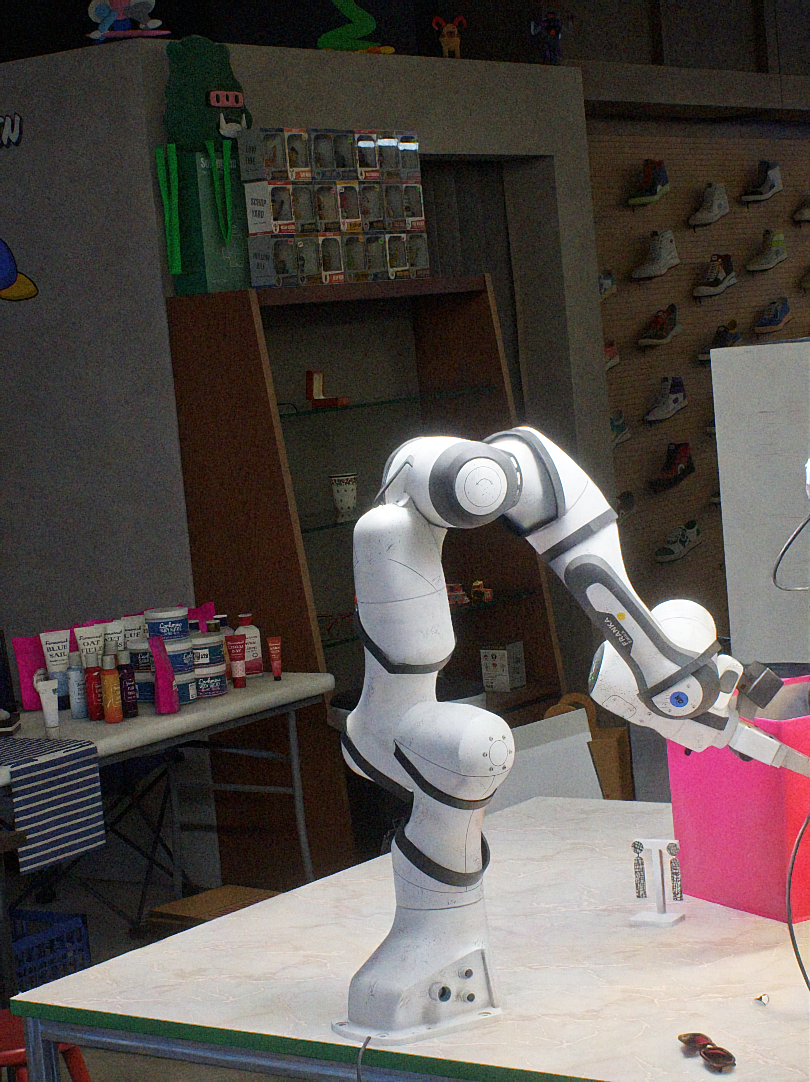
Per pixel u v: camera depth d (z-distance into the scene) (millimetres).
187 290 7256
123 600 7546
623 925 3319
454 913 2927
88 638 6512
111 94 7317
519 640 8245
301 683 6579
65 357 7562
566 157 9215
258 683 6644
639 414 10793
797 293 12108
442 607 2907
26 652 6505
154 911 6567
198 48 7209
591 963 3141
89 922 7175
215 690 6461
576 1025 2875
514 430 2946
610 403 10588
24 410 7693
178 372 7310
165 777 7535
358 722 2969
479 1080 2766
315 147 7470
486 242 9312
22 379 7681
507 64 8891
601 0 9953
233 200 7282
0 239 7659
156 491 7410
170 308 7297
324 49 8152
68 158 7451
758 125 11789
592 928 3318
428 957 2907
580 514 2958
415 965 2900
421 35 10004
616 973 3084
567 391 9234
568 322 9202
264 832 7337
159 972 3289
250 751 6627
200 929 3510
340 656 7961
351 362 8044
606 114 10592
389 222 7713
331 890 3681
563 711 7060
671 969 3080
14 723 6135
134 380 7406
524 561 8193
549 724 5841
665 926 3290
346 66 8081
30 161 7545
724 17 10832
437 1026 2889
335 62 8031
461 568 8348
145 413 7396
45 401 7635
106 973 3309
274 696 6470
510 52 9718
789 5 11367
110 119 7332
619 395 10653
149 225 7294
